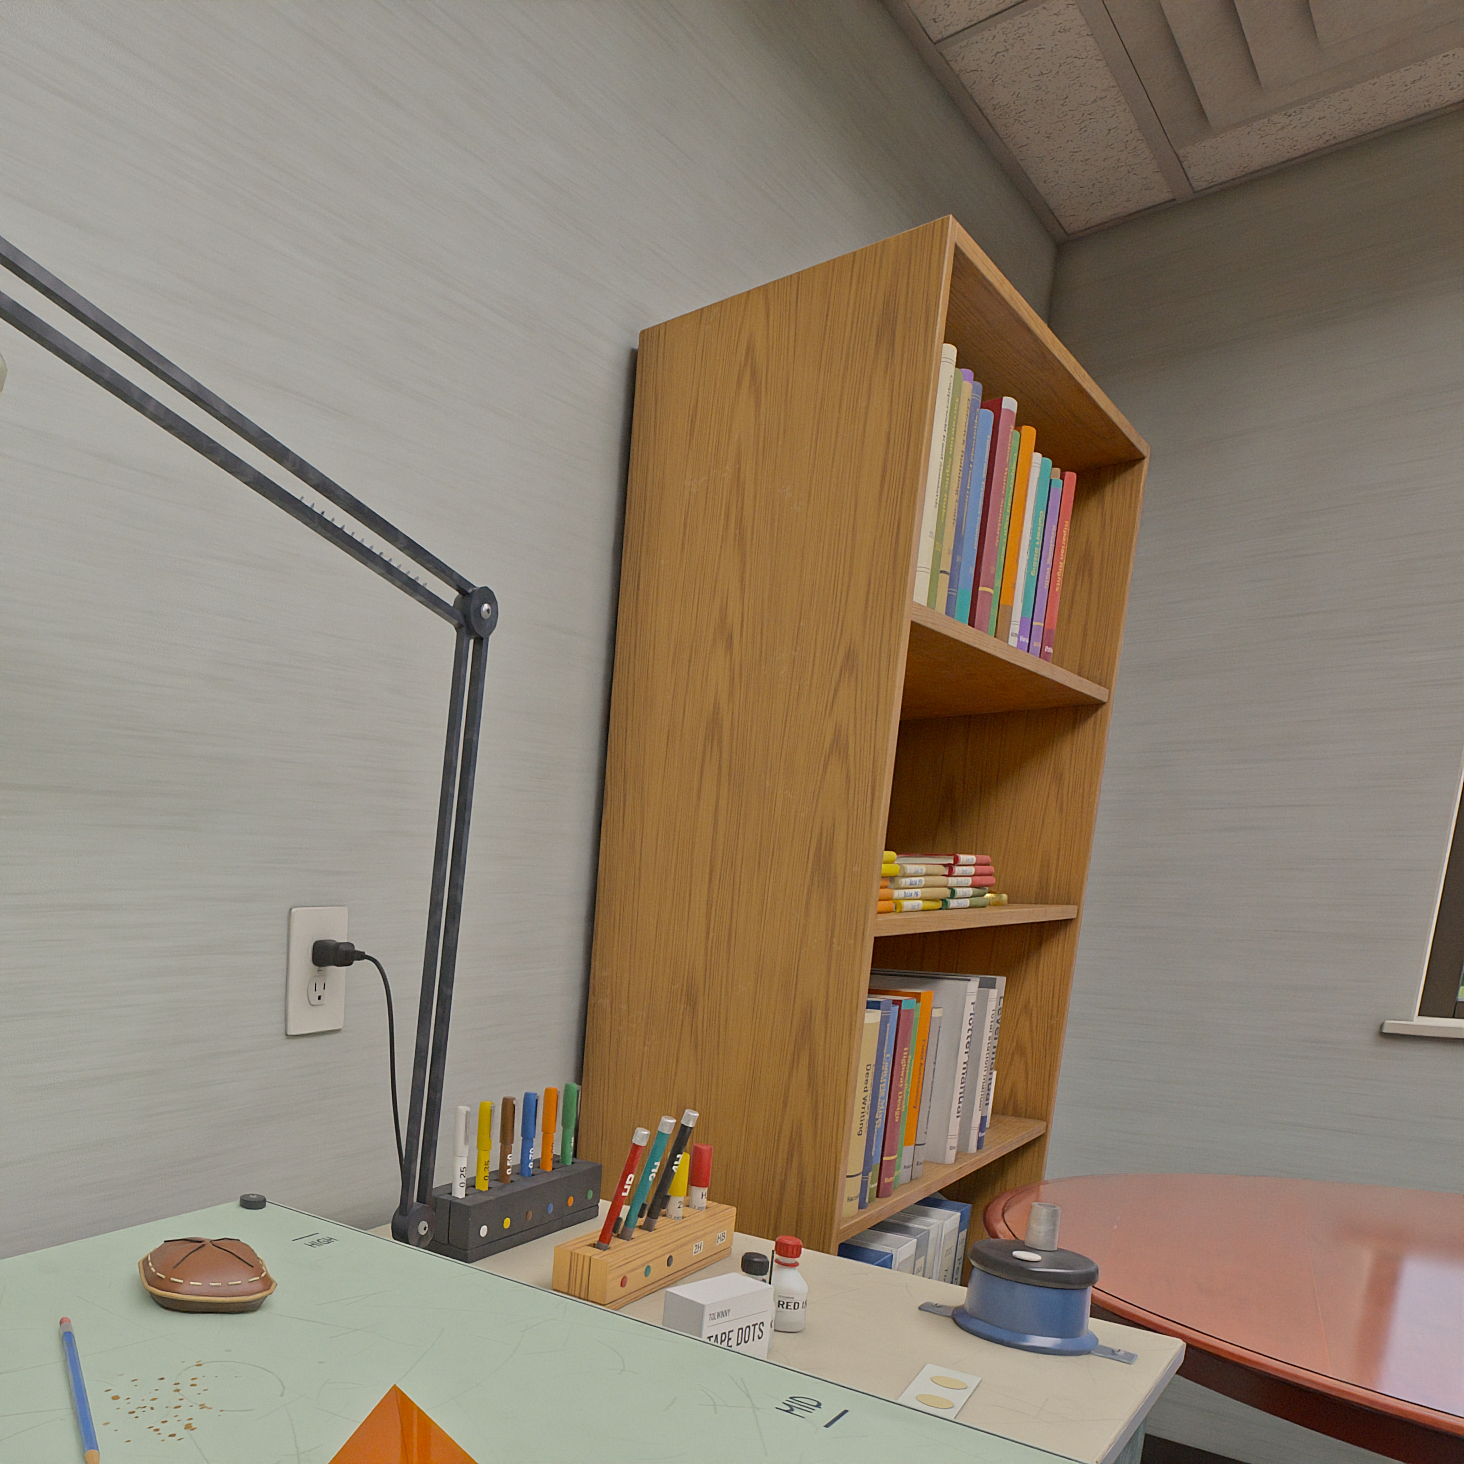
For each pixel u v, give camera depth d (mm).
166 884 955
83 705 878
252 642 982
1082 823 1700
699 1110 1304
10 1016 871
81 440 846
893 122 1658
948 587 1246
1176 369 2078
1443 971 1974
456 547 1144
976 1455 536
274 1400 586
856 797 1151
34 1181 907
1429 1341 1100
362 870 1115
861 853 1152
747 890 1241
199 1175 1025
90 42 808
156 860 945
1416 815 1901
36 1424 559
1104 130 1862
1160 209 2073
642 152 1262
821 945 1189
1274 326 1978
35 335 617
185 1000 986
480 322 1122
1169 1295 1217
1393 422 1883
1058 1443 741
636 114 1245
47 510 835
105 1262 790
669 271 1328
